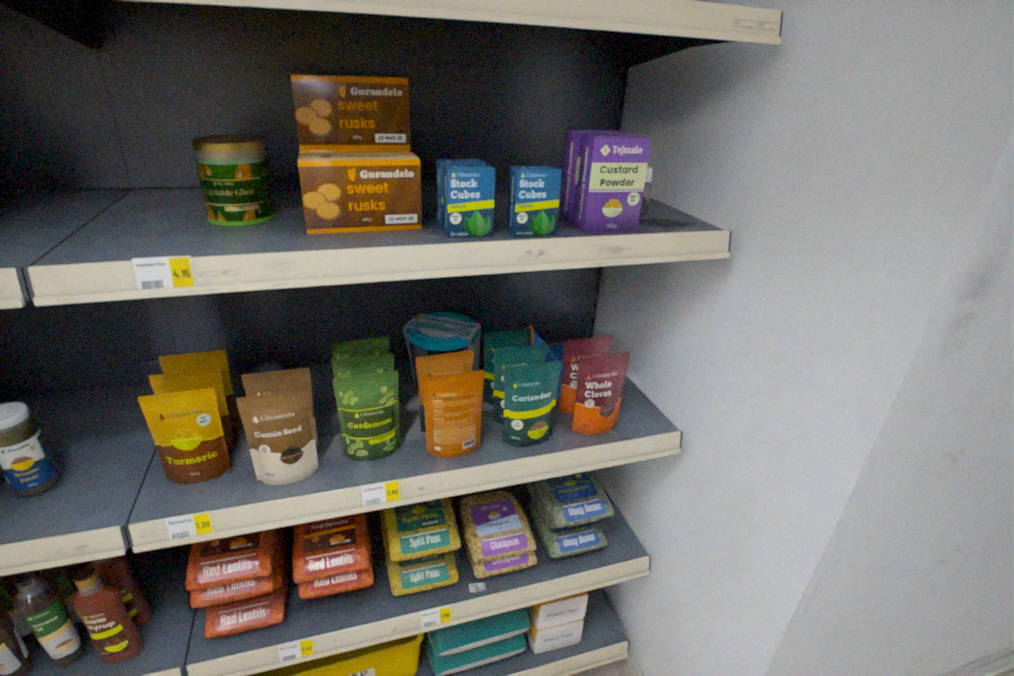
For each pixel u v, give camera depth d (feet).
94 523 2.679
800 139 2.605
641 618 4.684
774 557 3.063
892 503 2.717
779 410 2.921
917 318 2.153
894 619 3.474
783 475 2.938
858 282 2.390
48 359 3.564
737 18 2.390
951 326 2.173
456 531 3.728
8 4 2.032
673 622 4.182
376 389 3.061
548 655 4.527
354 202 2.571
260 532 3.396
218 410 3.089
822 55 2.435
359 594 3.758
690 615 3.946
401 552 3.534
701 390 3.562
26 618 2.914
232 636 3.434
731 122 3.040
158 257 2.143
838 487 2.600
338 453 3.252
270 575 3.342
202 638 3.410
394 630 3.610
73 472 2.993
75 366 3.637
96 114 3.039
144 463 3.089
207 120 3.220
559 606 4.322
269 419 2.837
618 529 4.400
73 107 2.991
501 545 3.814
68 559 2.598
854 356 2.447
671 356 3.855
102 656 3.189
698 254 2.893
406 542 3.558
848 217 2.403
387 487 3.027
